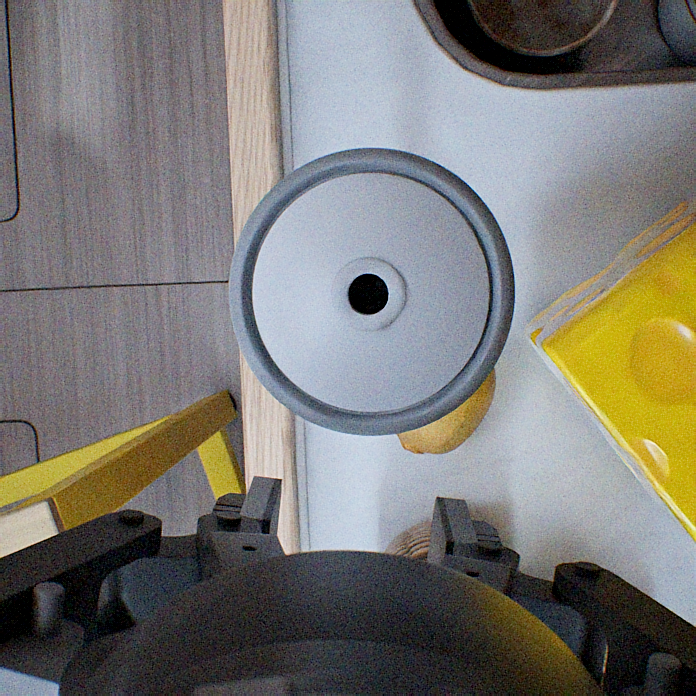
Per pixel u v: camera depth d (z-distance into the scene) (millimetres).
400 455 549
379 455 550
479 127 535
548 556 547
